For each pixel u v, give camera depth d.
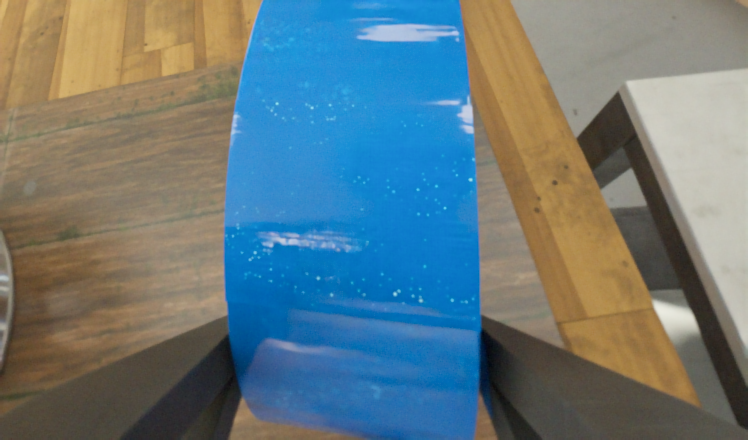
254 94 0.101
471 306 0.084
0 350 0.201
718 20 1.096
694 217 0.326
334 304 0.089
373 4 0.112
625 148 0.401
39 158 0.252
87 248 0.221
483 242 0.193
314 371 0.093
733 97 0.363
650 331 0.169
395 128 0.092
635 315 0.172
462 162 0.088
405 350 0.088
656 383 0.162
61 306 0.210
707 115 0.360
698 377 0.599
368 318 0.088
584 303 0.177
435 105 0.093
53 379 0.195
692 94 0.370
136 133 0.249
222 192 0.224
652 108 0.370
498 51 0.238
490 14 0.250
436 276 0.085
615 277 0.180
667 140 0.356
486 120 0.220
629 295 0.176
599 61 1.095
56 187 0.241
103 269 0.215
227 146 0.236
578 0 1.189
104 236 0.223
